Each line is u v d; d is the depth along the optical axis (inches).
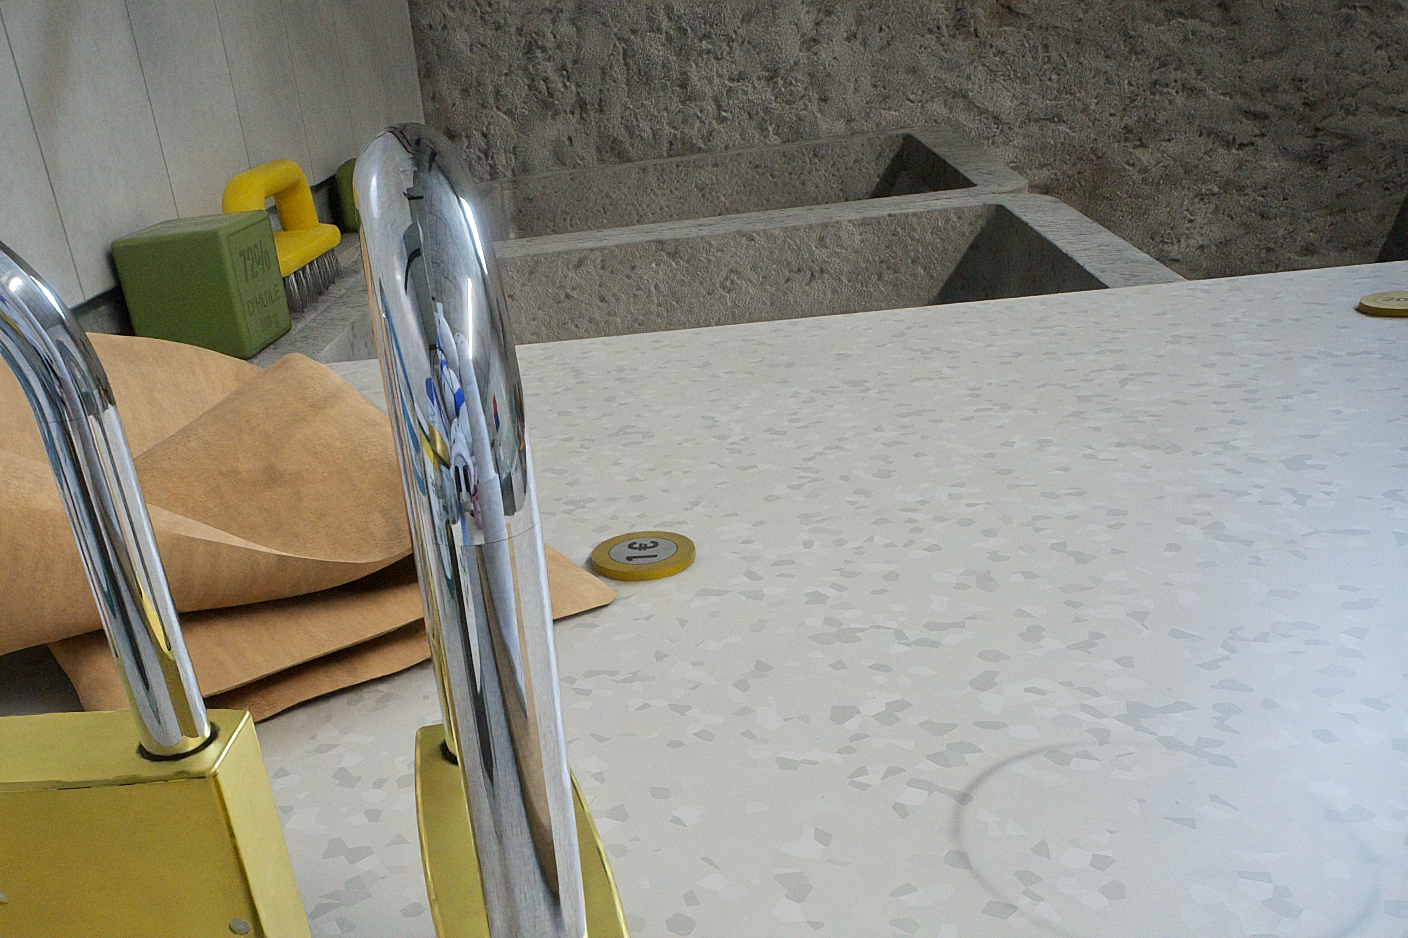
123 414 13.23
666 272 33.83
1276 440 11.14
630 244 33.61
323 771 8.29
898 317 16.67
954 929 6.15
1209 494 10.30
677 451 13.05
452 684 3.21
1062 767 7.22
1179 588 8.94
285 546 9.75
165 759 5.32
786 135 54.20
